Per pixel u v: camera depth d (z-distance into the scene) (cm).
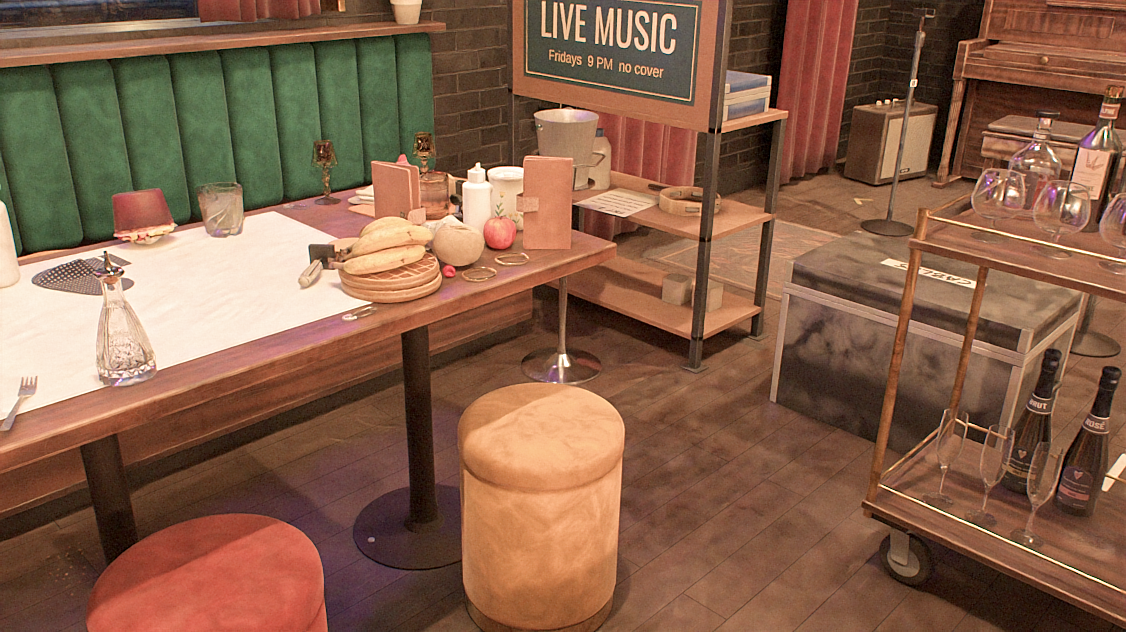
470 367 299.8
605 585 187.1
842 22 499.4
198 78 260.2
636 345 317.8
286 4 273.3
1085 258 168.9
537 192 177.9
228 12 260.7
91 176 247.2
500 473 169.4
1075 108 480.7
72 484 217.8
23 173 235.0
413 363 201.0
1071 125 429.0
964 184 525.9
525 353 310.2
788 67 470.8
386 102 308.3
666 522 224.6
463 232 169.3
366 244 154.6
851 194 501.6
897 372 188.5
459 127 348.1
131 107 249.6
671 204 304.2
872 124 507.1
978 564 212.2
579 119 277.4
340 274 158.5
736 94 278.5
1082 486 195.2
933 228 183.9
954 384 223.9
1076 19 467.5
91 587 199.0
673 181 427.1
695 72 268.9
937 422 245.4
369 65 299.4
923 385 245.3
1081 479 194.8
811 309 263.4
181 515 223.3
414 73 313.0
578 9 293.7
